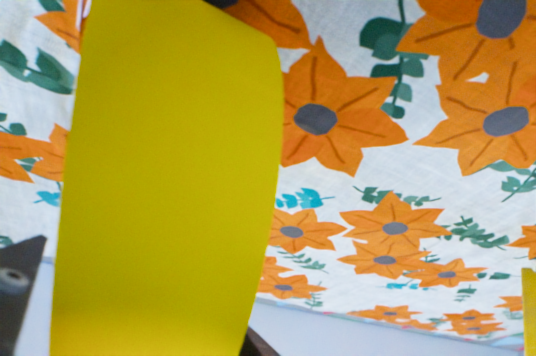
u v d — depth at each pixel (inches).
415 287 14.07
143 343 3.54
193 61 3.28
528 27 5.01
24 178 8.40
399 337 19.90
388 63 5.56
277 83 3.72
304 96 6.15
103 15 2.98
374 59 5.51
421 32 5.12
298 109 6.40
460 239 10.47
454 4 4.77
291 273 13.15
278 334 16.67
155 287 3.31
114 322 3.34
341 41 5.27
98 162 2.90
